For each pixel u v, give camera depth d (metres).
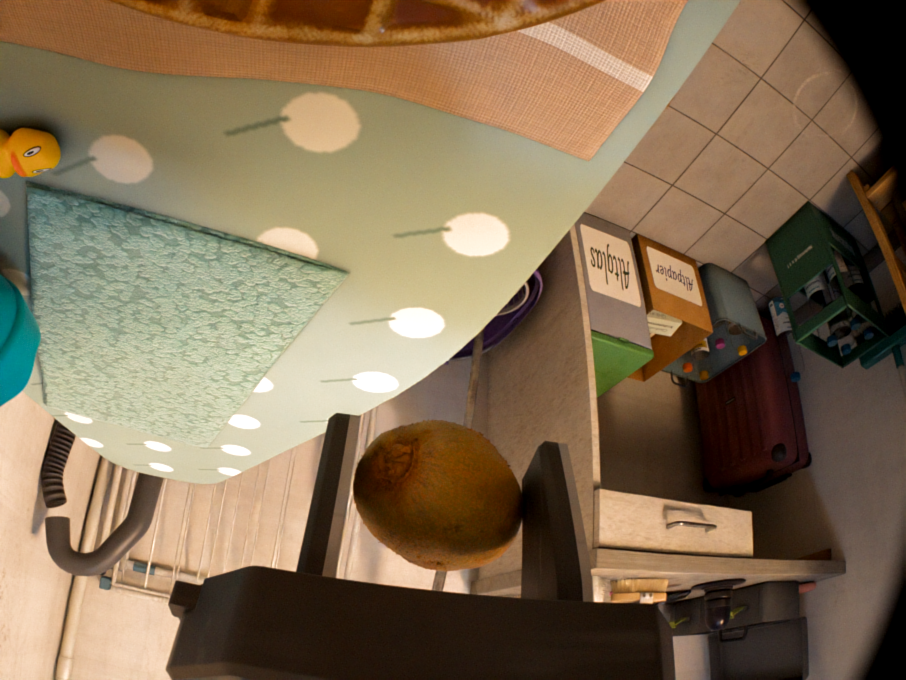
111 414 0.486
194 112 0.191
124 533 0.878
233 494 1.396
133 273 0.288
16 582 0.843
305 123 0.189
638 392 1.691
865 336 0.921
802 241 1.006
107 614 1.242
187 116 0.193
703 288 1.319
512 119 0.168
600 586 0.955
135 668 1.202
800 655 0.974
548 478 0.151
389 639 0.105
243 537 1.359
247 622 0.108
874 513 0.903
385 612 0.109
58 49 0.165
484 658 0.101
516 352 1.438
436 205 0.216
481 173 0.195
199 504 1.375
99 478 1.322
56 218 0.251
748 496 1.492
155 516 1.348
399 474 0.157
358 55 0.157
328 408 0.411
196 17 0.115
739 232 1.177
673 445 1.636
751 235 1.168
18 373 0.281
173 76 0.176
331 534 0.136
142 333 0.346
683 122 0.955
